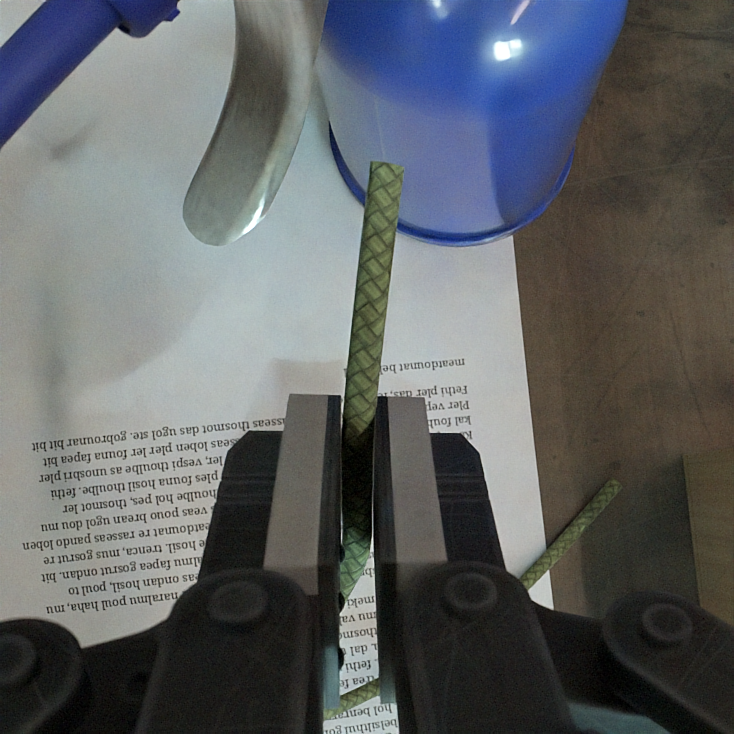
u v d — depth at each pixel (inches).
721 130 9.21
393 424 3.76
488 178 6.50
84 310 6.89
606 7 5.20
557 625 3.07
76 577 6.70
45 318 6.76
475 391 8.07
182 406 7.14
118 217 7.04
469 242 7.99
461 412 8.01
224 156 4.48
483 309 8.16
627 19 8.93
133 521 6.92
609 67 8.82
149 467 7.00
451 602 2.70
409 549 3.02
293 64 3.88
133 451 6.96
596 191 8.66
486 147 5.85
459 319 8.07
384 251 3.59
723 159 9.19
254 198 4.60
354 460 3.83
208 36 7.41
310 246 7.64
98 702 2.22
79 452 6.79
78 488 6.77
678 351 8.82
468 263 8.14
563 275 8.47
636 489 8.55
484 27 4.71
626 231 8.73
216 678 2.23
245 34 3.84
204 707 2.13
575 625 3.09
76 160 6.92
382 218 3.55
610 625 2.87
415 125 5.45
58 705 1.98
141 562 6.91
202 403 7.21
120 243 7.04
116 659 2.38
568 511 8.29
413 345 7.90
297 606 2.57
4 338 6.61
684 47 9.14
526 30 4.84
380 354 3.73
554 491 8.26
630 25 8.94
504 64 4.94
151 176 7.17
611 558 8.40
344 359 7.67
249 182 4.54
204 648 2.31
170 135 7.25
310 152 7.69
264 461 3.51
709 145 9.14
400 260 7.92
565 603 8.21
